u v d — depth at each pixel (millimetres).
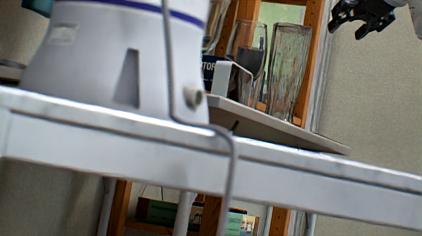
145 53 1125
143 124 1000
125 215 2855
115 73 1107
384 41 4334
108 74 1106
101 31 1126
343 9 2467
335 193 1130
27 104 936
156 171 1009
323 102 4368
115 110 1095
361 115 4307
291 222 4253
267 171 1081
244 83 2161
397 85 4283
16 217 2507
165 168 1015
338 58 4383
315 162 1113
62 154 956
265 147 1078
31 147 939
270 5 8543
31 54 2497
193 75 1163
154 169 1008
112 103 1095
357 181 1181
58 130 954
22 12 2448
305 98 3251
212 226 2743
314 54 3280
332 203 1127
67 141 959
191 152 1031
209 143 1041
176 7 1150
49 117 948
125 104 1124
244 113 1985
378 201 1163
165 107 1115
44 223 2618
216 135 1045
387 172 1168
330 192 1126
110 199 2732
